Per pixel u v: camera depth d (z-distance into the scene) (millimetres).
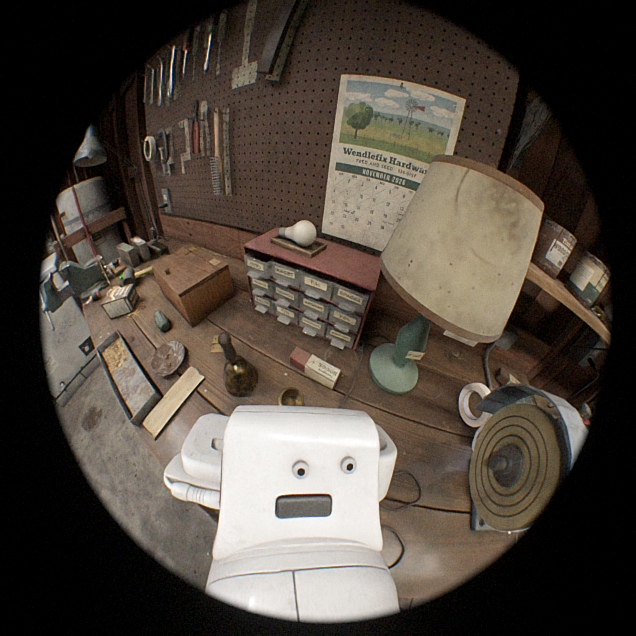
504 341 396
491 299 156
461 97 194
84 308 358
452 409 355
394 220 399
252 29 199
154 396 258
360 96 269
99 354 261
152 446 207
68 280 296
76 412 533
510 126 206
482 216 136
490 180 120
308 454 54
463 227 152
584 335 261
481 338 176
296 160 404
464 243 155
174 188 615
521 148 196
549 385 494
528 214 111
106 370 249
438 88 203
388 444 133
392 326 548
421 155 296
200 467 86
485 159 240
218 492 79
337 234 478
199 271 436
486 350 469
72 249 591
